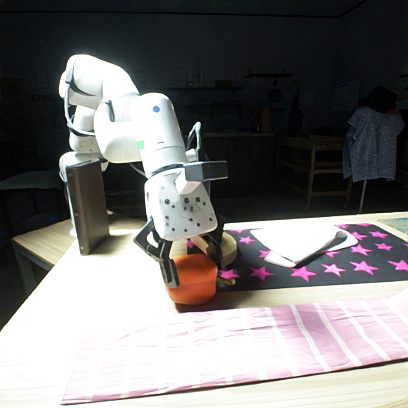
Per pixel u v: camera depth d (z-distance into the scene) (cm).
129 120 57.8
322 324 33.2
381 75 398.8
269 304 38.2
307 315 34.3
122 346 30.3
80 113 75.7
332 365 27.8
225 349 30.0
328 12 470.4
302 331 32.2
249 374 26.9
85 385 26.2
